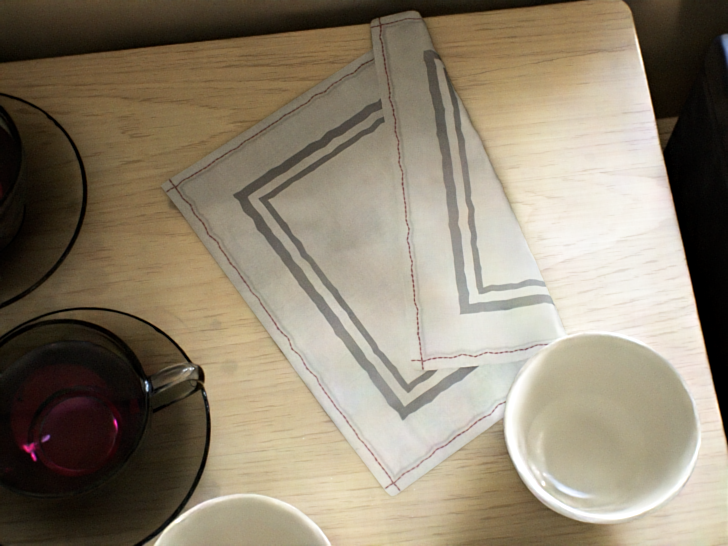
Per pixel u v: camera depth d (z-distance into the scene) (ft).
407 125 2.555
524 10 2.655
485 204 2.477
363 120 2.566
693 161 2.692
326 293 2.439
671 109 3.308
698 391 2.369
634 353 2.188
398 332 2.410
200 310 2.433
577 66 2.608
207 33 2.739
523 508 2.297
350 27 2.645
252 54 2.625
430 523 2.290
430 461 2.324
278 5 2.674
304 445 2.341
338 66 2.613
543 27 2.640
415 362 2.385
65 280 2.457
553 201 2.505
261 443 2.343
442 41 2.631
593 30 2.637
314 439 2.345
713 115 2.543
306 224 2.489
